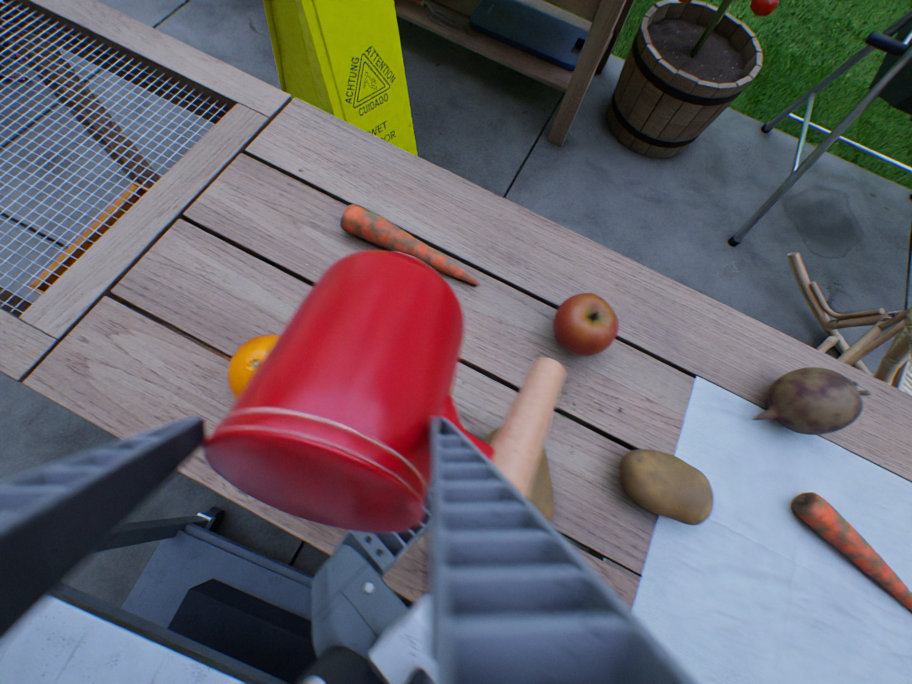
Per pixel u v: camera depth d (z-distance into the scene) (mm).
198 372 441
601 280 537
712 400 495
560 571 76
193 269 480
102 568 1045
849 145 1727
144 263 476
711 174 1741
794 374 467
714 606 418
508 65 1582
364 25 1085
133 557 1060
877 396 523
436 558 79
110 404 421
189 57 588
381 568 268
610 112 1742
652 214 1632
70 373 427
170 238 490
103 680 434
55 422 1146
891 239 1728
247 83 583
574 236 556
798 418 450
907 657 421
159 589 864
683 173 1725
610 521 436
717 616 415
